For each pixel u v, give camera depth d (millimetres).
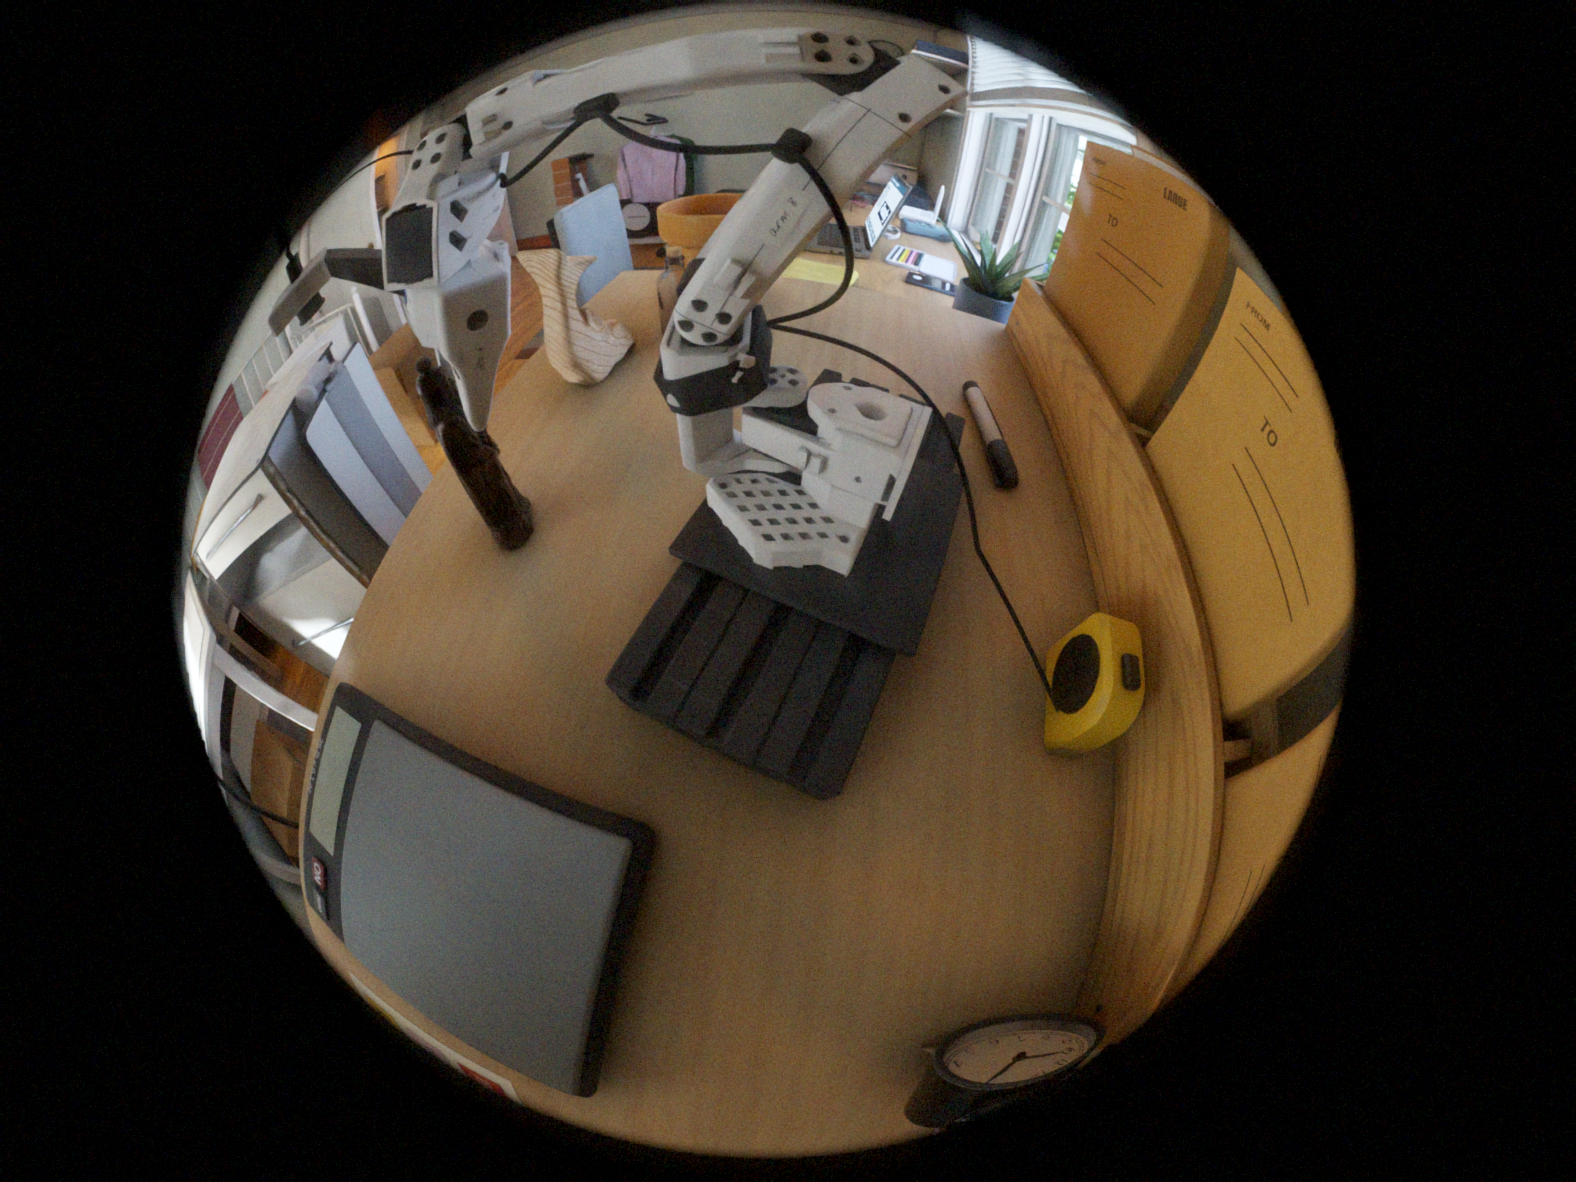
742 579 227
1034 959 158
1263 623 128
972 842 202
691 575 234
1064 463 354
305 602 606
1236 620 151
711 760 224
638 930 173
